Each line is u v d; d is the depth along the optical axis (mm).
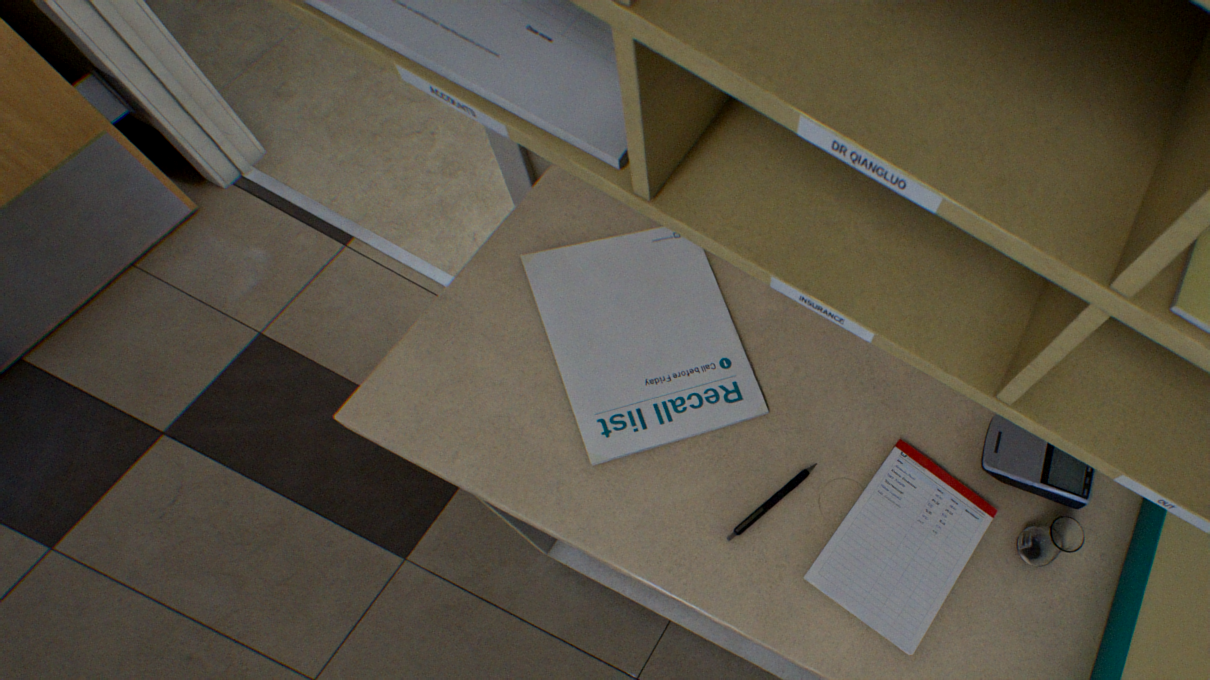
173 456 1402
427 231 1663
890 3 308
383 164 1688
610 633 1489
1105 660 721
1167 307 292
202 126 1463
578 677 1450
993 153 296
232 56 1683
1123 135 317
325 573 1402
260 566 1380
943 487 753
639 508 685
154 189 1446
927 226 424
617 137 382
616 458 692
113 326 1448
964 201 284
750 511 709
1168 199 269
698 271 771
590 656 1467
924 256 417
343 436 1486
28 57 1164
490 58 379
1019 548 746
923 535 732
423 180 1699
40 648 1264
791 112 281
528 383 697
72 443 1370
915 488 746
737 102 419
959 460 781
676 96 351
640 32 280
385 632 1395
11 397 1369
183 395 1440
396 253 1627
